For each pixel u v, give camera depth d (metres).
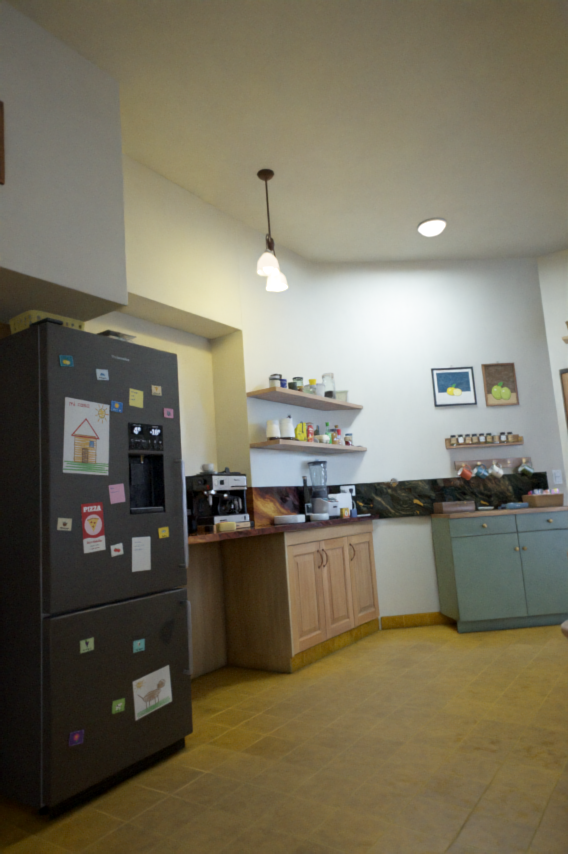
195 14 2.444
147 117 3.042
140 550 2.466
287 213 4.123
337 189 3.855
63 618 2.135
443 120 3.233
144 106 2.960
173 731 2.487
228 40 2.586
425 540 4.751
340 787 2.125
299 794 2.095
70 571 2.183
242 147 3.342
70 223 2.436
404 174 3.736
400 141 3.391
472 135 3.387
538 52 2.794
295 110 3.064
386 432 4.846
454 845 1.739
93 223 2.537
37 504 2.193
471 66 2.847
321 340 4.899
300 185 3.776
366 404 4.862
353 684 3.287
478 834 1.787
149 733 2.384
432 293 5.072
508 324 5.109
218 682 3.502
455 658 3.672
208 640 3.751
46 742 2.051
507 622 4.379
